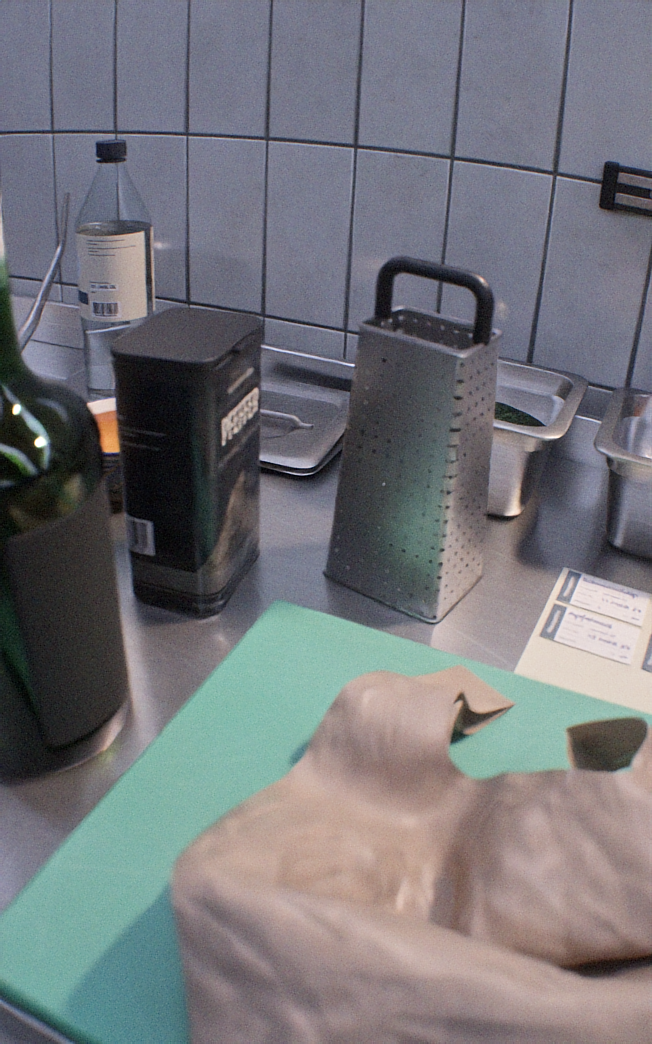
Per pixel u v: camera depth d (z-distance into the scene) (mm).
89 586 425
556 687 517
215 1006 287
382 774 431
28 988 327
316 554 673
